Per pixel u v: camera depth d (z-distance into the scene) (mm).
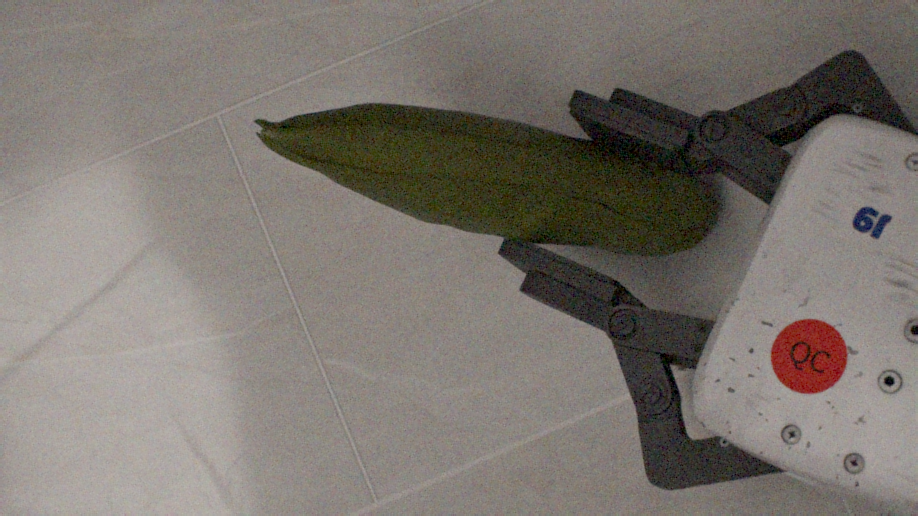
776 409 375
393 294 485
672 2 498
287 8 498
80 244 487
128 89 494
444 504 476
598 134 435
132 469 478
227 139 492
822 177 385
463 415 480
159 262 486
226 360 482
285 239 487
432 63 495
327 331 483
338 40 496
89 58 495
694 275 486
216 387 481
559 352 483
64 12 497
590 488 477
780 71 495
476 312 484
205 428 479
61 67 495
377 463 478
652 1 498
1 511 476
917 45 496
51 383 481
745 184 422
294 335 483
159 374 482
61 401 481
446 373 482
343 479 477
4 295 485
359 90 494
